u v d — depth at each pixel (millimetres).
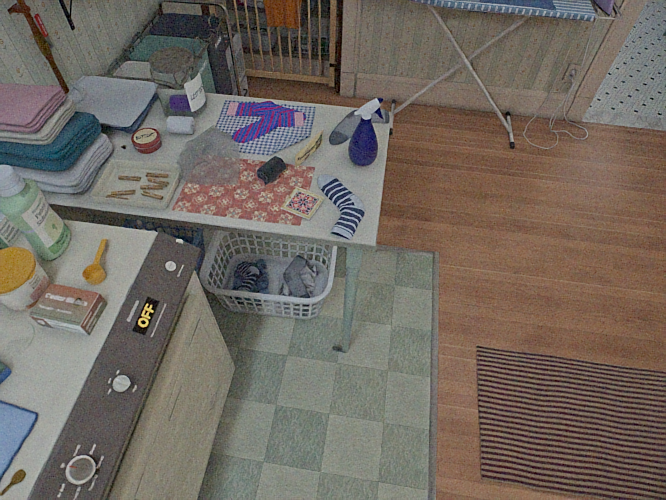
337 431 1801
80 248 1146
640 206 2563
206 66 2139
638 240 2410
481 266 2297
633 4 2397
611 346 2033
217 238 2080
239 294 1881
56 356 969
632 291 2213
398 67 2947
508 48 2727
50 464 838
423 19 2671
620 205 2565
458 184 2652
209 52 2186
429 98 3074
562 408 1856
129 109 1556
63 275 1096
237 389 1900
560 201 2578
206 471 1706
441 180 2671
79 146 1339
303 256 2324
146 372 1002
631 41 3706
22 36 1490
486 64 2832
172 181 1403
